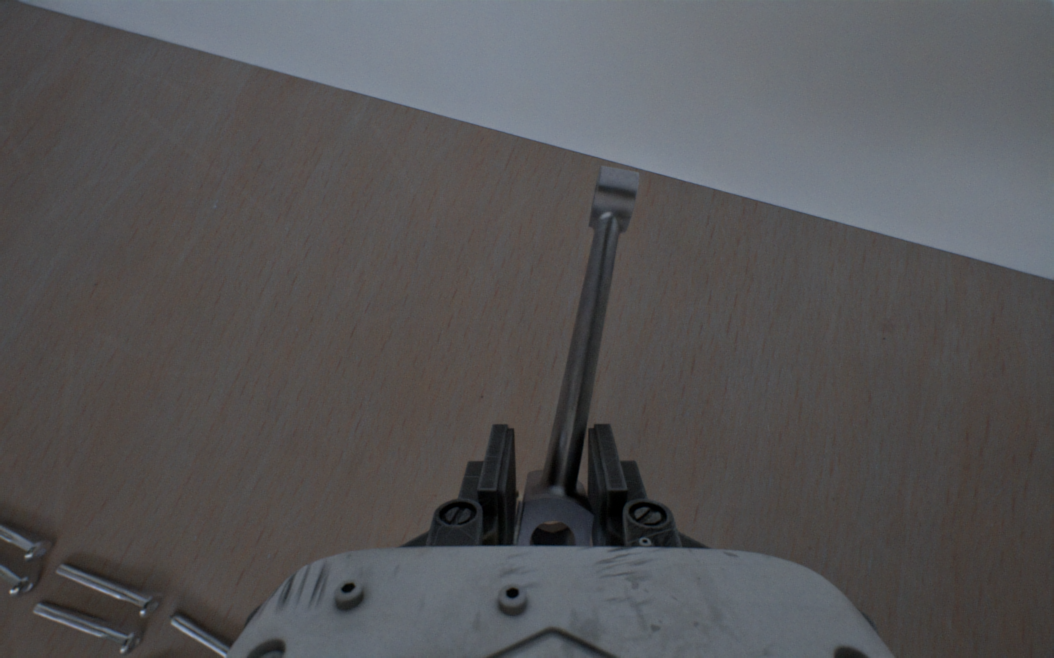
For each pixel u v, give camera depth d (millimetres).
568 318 419
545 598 78
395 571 84
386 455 390
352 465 388
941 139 331
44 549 370
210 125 486
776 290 423
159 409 405
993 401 391
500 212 450
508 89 420
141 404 406
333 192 461
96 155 478
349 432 396
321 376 410
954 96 302
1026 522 365
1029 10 249
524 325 419
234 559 370
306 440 395
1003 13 254
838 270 427
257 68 505
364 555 88
